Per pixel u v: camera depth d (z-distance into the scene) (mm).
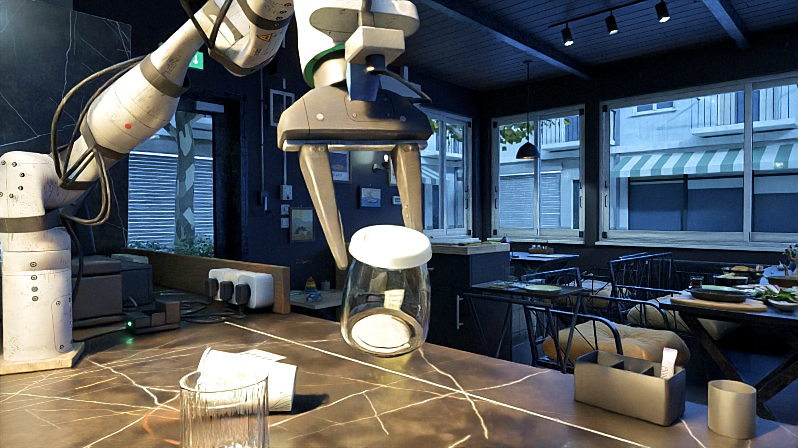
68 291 832
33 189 774
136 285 1330
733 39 4093
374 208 4891
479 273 2563
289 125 386
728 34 4268
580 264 5429
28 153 789
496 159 6210
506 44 4496
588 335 2749
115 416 604
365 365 804
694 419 588
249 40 681
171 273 1664
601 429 562
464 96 5998
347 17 380
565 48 4611
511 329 2997
